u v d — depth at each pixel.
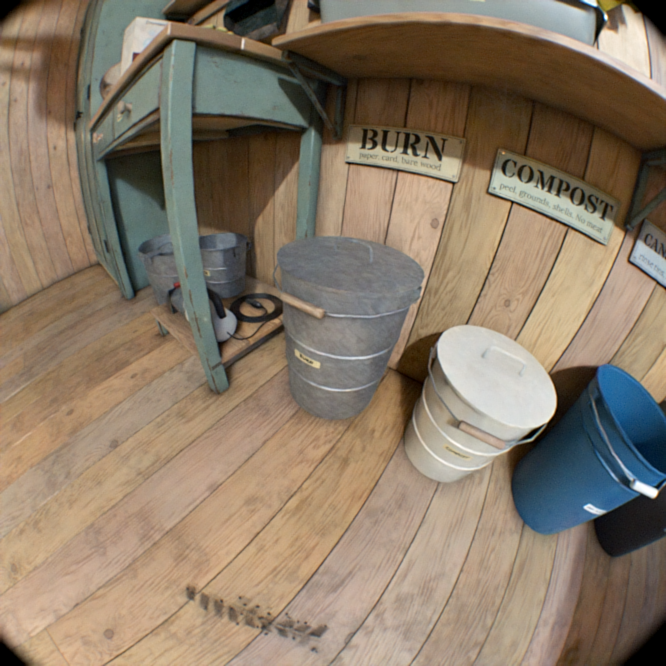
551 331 0.467
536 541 0.349
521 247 0.441
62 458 0.399
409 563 0.364
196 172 0.949
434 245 0.567
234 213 0.928
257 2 0.345
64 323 0.832
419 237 0.580
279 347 0.871
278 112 0.438
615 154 0.203
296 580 0.333
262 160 0.727
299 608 0.286
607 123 0.166
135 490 0.414
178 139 0.304
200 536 0.374
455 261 0.554
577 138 0.247
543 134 0.292
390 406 0.706
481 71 0.246
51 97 0.497
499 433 0.343
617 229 0.273
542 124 0.281
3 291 0.781
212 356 0.602
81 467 0.405
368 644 0.225
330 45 0.274
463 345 0.463
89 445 0.460
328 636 0.240
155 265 0.837
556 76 0.147
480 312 0.571
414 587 0.320
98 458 0.442
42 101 0.461
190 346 0.661
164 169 0.336
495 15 0.110
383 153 0.512
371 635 0.241
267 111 0.416
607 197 0.257
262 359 0.816
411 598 0.301
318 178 0.642
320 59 0.339
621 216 0.255
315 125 0.528
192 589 0.278
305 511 0.455
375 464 0.558
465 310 0.594
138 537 0.331
